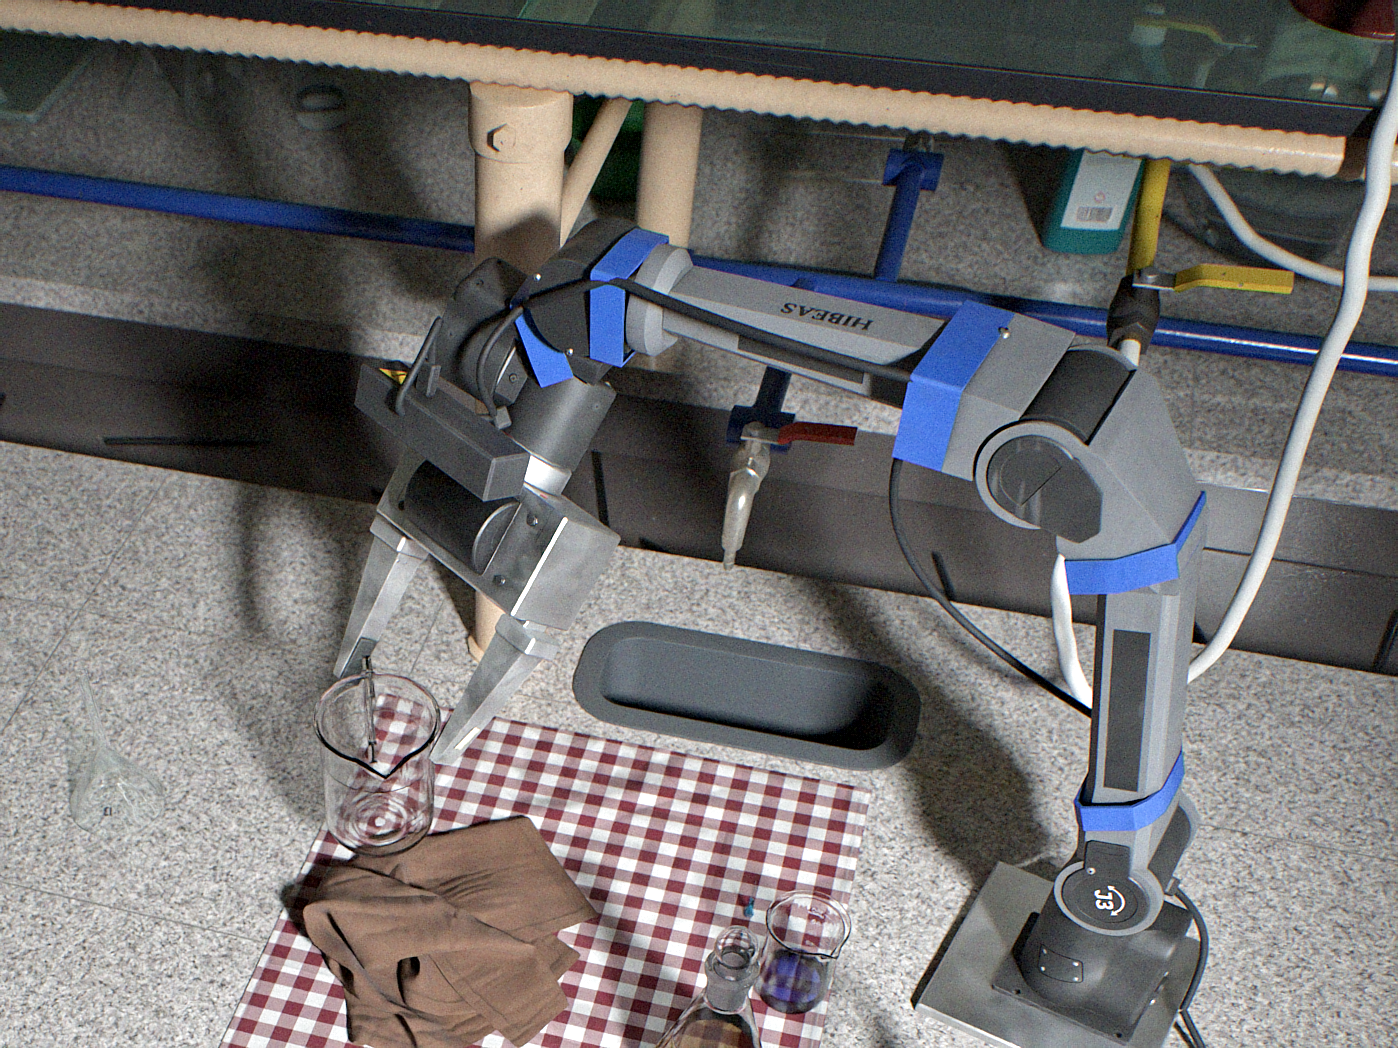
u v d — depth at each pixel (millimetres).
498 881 1136
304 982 1097
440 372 952
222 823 1188
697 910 1123
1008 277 1581
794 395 1485
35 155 1789
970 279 1581
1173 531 783
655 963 1097
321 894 1097
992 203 1663
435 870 1149
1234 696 1231
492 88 923
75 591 1348
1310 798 1167
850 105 871
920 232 1635
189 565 1363
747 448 1114
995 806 1173
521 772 1206
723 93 885
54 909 1145
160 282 1626
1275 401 1448
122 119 1831
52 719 1259
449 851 1155
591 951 1105
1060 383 776
